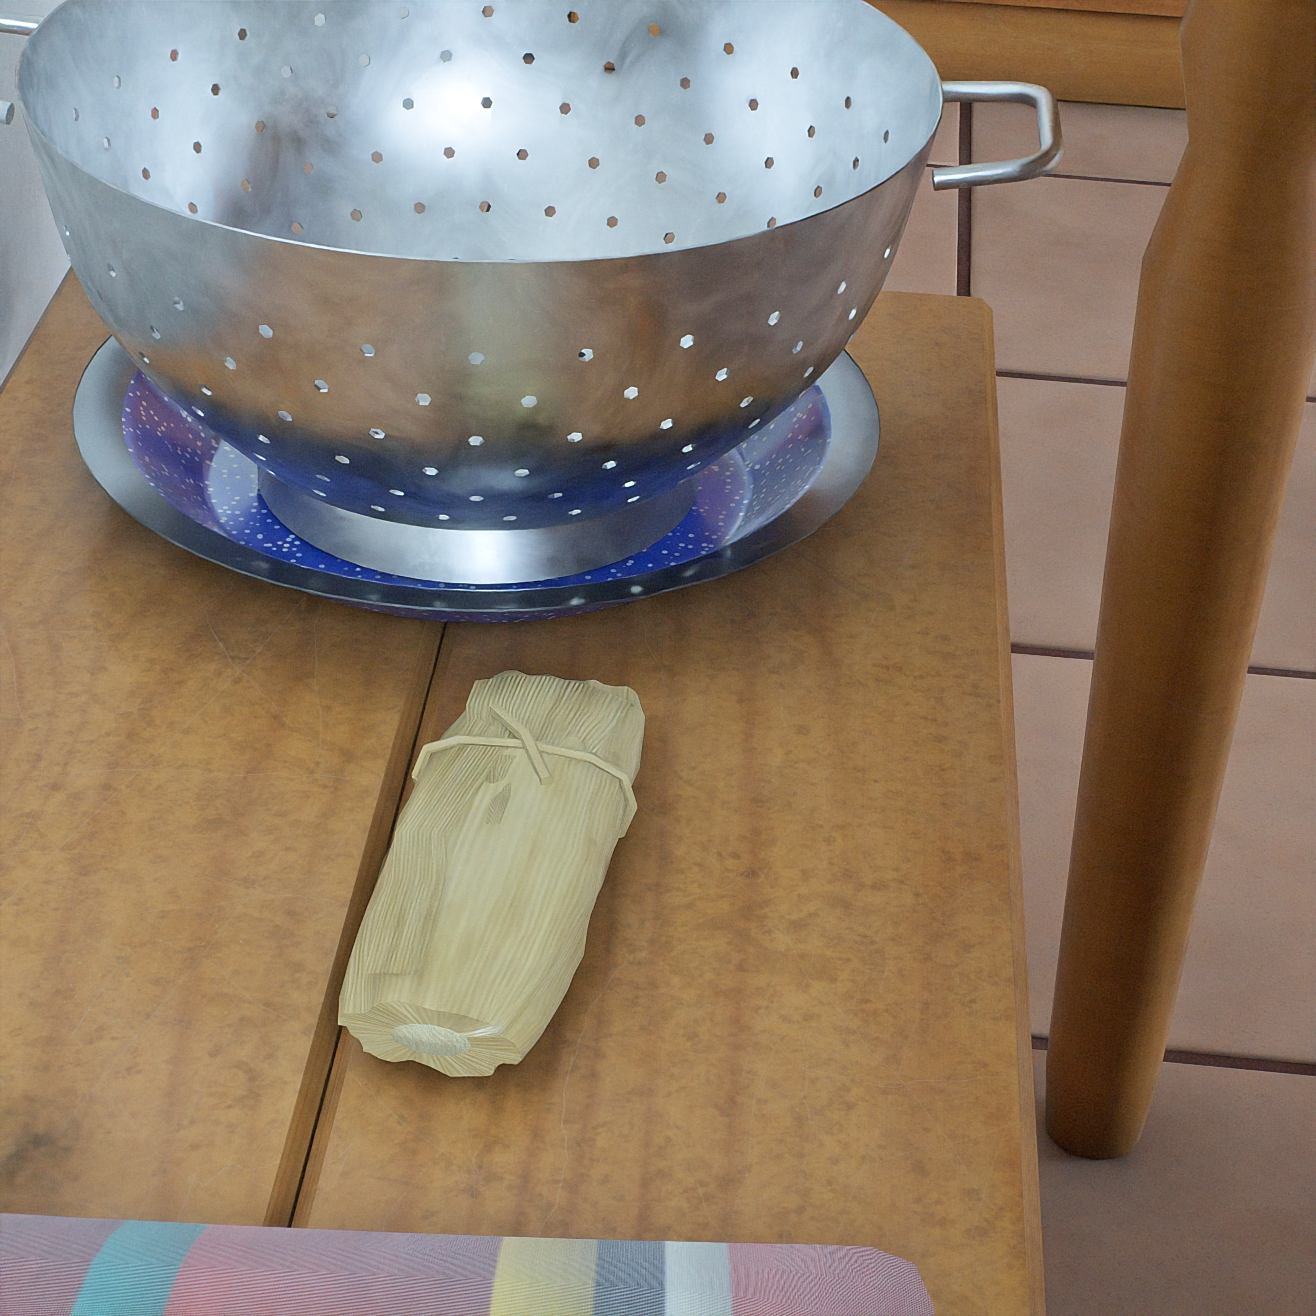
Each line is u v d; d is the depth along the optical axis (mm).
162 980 628
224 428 724
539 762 653
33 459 819
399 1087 602
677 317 677
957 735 722
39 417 840
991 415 871
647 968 639
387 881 627
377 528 768
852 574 786
